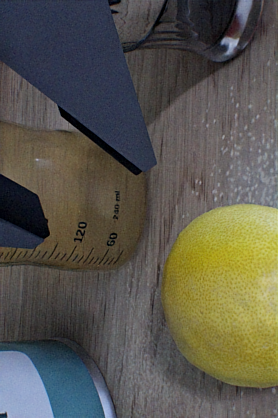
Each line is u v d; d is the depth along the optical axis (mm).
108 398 385
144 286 370
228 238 250
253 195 312
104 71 116
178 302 256
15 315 481
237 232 250
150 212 369
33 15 99
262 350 242
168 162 360
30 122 478
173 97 359
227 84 328
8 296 491
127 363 378
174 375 347
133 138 137
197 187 341
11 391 357
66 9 100
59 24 102
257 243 245
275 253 242
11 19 97
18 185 153
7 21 97
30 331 463
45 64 108
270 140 305
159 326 359
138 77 384
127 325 380
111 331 391
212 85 337
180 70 356
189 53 351
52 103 456
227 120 327
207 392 328
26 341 409
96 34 108
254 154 313
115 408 385
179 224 350
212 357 252
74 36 106
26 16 98
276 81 305
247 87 318
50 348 401
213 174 333
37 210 157
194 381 336
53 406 364
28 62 106
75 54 109
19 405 354
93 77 116
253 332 240
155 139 369
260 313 238
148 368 364
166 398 351
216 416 323
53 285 443
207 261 249
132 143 139
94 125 128
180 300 255
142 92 380
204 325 249
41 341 412
